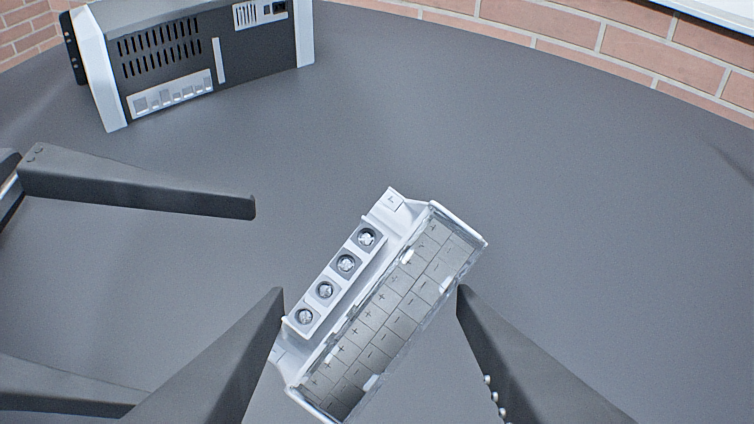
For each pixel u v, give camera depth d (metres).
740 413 0.254
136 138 0.495
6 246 0.358
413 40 0.722
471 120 0.534
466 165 0.466
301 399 0.141
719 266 0.363
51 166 0.182
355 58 0.660
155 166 0.454
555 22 0.756
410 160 0.470
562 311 0.331
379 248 0.164
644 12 0.654
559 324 0.322
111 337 0.299
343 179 0.443
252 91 0.578
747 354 0.290
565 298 0.340
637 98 0.614
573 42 0.759
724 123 0.585
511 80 0.624
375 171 0.454
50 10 1.723
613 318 0.325
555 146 0.500
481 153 0.483
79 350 0.287
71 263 0.349
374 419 0.268
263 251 0.371
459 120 0.533
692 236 0.394
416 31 0.756
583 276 0.357
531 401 0.089
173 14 0.477
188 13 0.488
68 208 0.402
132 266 0.352
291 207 0.412
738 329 0.309
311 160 0.465
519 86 0.611
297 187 0.433
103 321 0.309
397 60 0.658
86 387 0.116
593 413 0.080
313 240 0.382
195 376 0.099
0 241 0.362
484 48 0.711
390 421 0.267
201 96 0.566
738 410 0.256
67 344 0.290
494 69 0.649
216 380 0.098
